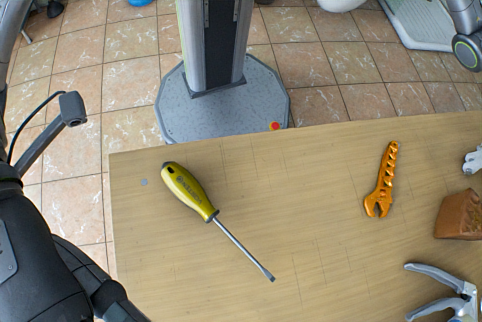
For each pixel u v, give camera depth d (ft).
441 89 5.121
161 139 4.218
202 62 2.941
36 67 4.436
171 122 3.397
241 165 1.295
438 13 5.869
